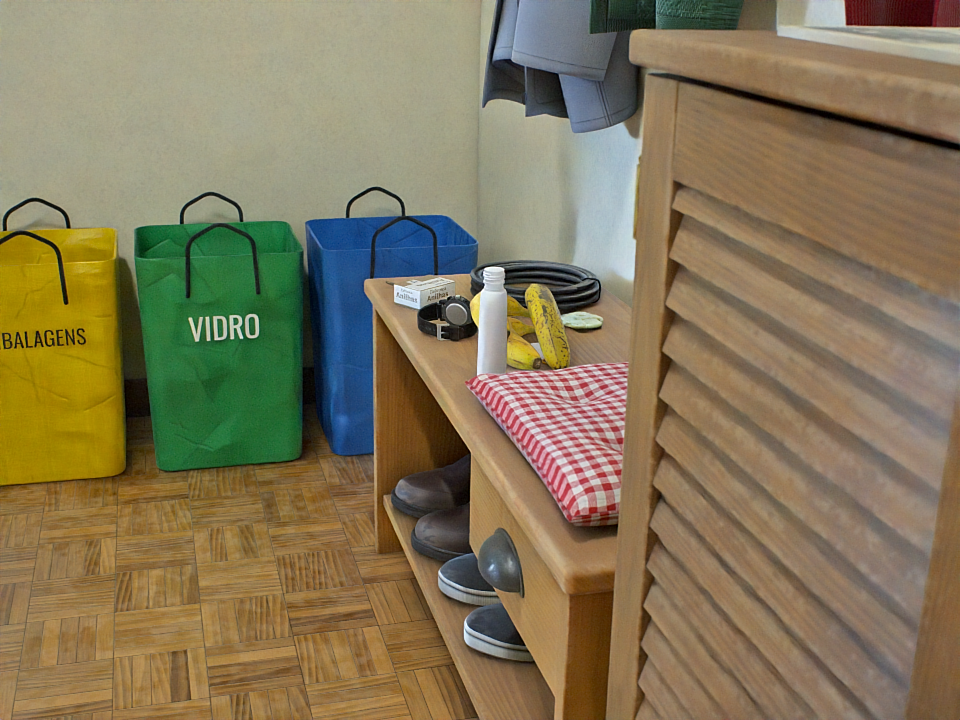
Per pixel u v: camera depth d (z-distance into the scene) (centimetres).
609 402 119.4
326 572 183.4
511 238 226.1
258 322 211.6
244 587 178.5
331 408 222.8
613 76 159.5
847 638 58.8
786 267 62.7
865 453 56.4
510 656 142.1
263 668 158.5
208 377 212.7
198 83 226.0
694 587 75.8
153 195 230.2
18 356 202.5
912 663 53.1
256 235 233.1
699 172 69.6
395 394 181.5
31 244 222.4
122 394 214.0
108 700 150.9
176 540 192.2
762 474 65.3
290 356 215.5
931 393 50.4
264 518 200.3
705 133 68.5
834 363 58.6
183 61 224.0
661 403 78.2
